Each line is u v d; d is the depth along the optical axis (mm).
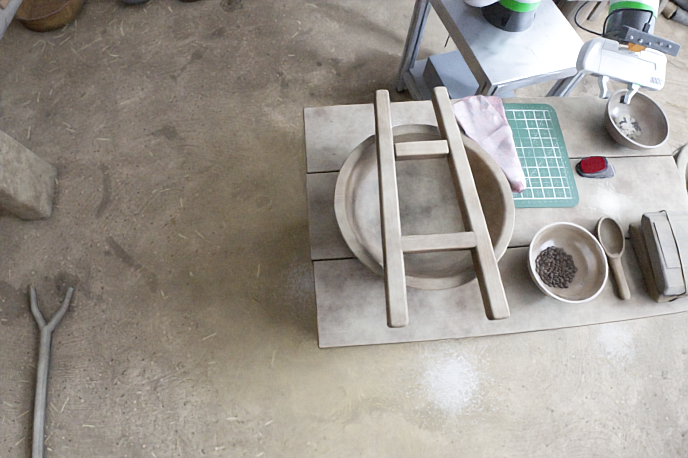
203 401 1275
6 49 1818
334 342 754
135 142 1606
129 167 1568
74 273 1426
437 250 679
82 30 1833
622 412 1224
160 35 1799
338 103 1647
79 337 1349
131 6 1874
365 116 921
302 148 1580
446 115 757
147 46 1779
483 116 908
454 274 699
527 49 1039
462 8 1091
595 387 1256
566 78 1121
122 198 1523
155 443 1233
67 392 1286
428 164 832
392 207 696
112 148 1600
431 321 764
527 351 1305
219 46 1765
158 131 1621
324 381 1290
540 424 1226
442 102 767
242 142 1594
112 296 1396
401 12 1814
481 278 658
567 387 1261
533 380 1273
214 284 1404
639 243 778
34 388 1290
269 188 1524
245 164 1561
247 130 1612
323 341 755
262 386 1288
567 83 1115
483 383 1276
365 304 777
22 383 1296
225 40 1776
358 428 1240
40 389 1255
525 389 1264
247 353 1324
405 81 1538
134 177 1552
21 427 1246
